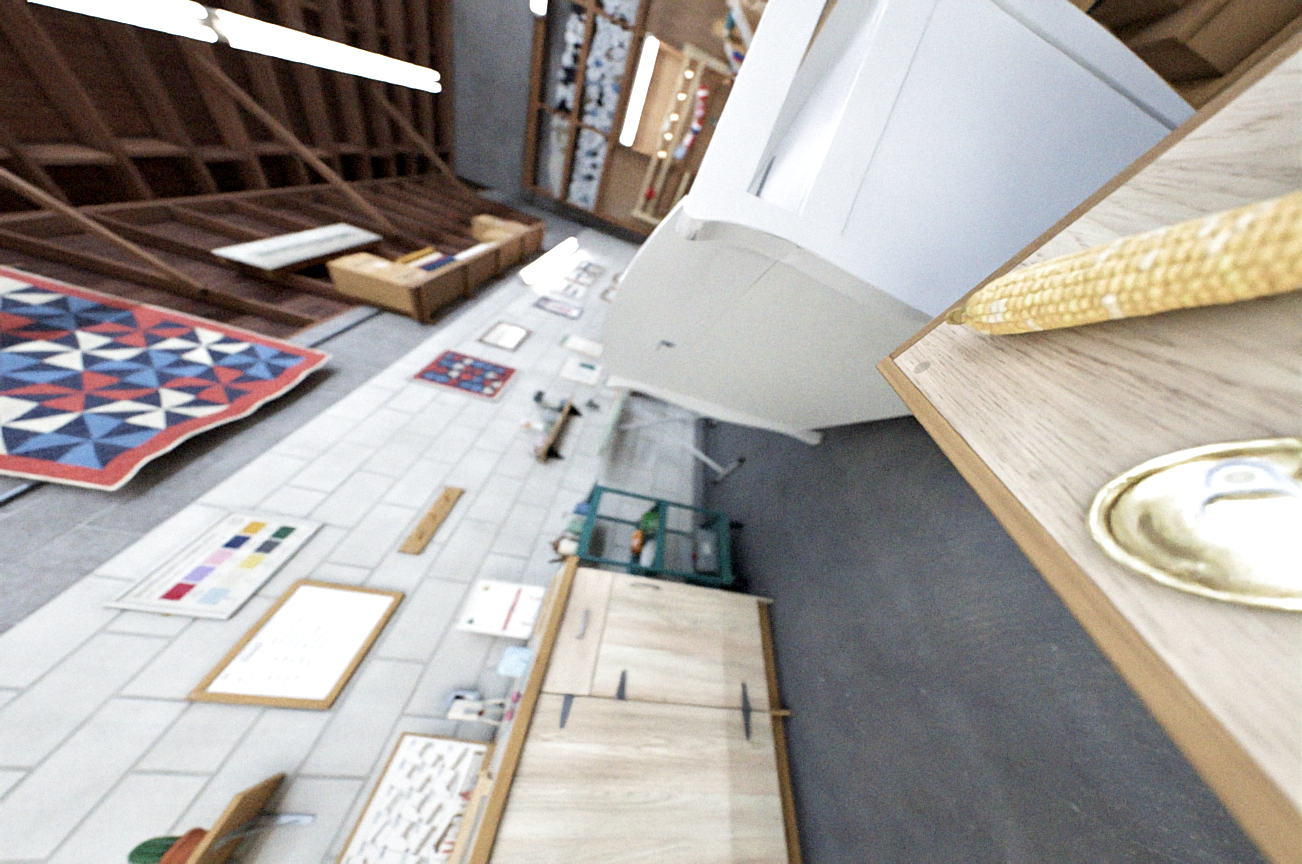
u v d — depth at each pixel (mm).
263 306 2425
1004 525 197
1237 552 127
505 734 939
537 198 6458
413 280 2664
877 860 787
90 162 2460
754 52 424
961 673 775
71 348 1659
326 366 2216
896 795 800
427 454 2007
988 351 243
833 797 925
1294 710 109
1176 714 127
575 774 865
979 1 486
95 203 2707
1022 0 493
